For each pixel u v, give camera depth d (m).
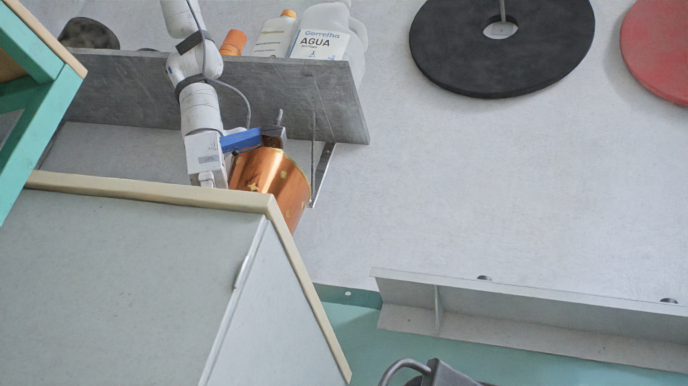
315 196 2.053
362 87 2.227
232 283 1.283
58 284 1.350
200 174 1.628
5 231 1.436
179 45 1.769
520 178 1.967
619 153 1.950
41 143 1.215
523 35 2.170
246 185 1.788
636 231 1.830
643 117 1.992
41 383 1.254
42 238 1.410
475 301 1.752
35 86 1.272
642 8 2.141
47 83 1.253
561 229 1.871
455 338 1.774
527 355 1.725
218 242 1.331
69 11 2.606
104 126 2.345
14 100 1.312
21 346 1.298
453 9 2.276
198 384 1.201
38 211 1.446
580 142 1.989
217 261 1.311
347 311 1.866
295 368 1.508
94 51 2.128
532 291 1.653
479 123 2.082
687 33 2.064
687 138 1.934
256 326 1.347
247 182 1.791
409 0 2.374
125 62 2.114
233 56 2.014
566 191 1.922
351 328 1.841
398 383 1.749
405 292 1.798
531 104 2.081
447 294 1.760
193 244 1.339
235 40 2.196
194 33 1.763
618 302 1.604
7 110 1.338
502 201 1.942
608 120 2.007
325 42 2.052
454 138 2.071
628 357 1.676
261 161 1.814
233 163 1.845
